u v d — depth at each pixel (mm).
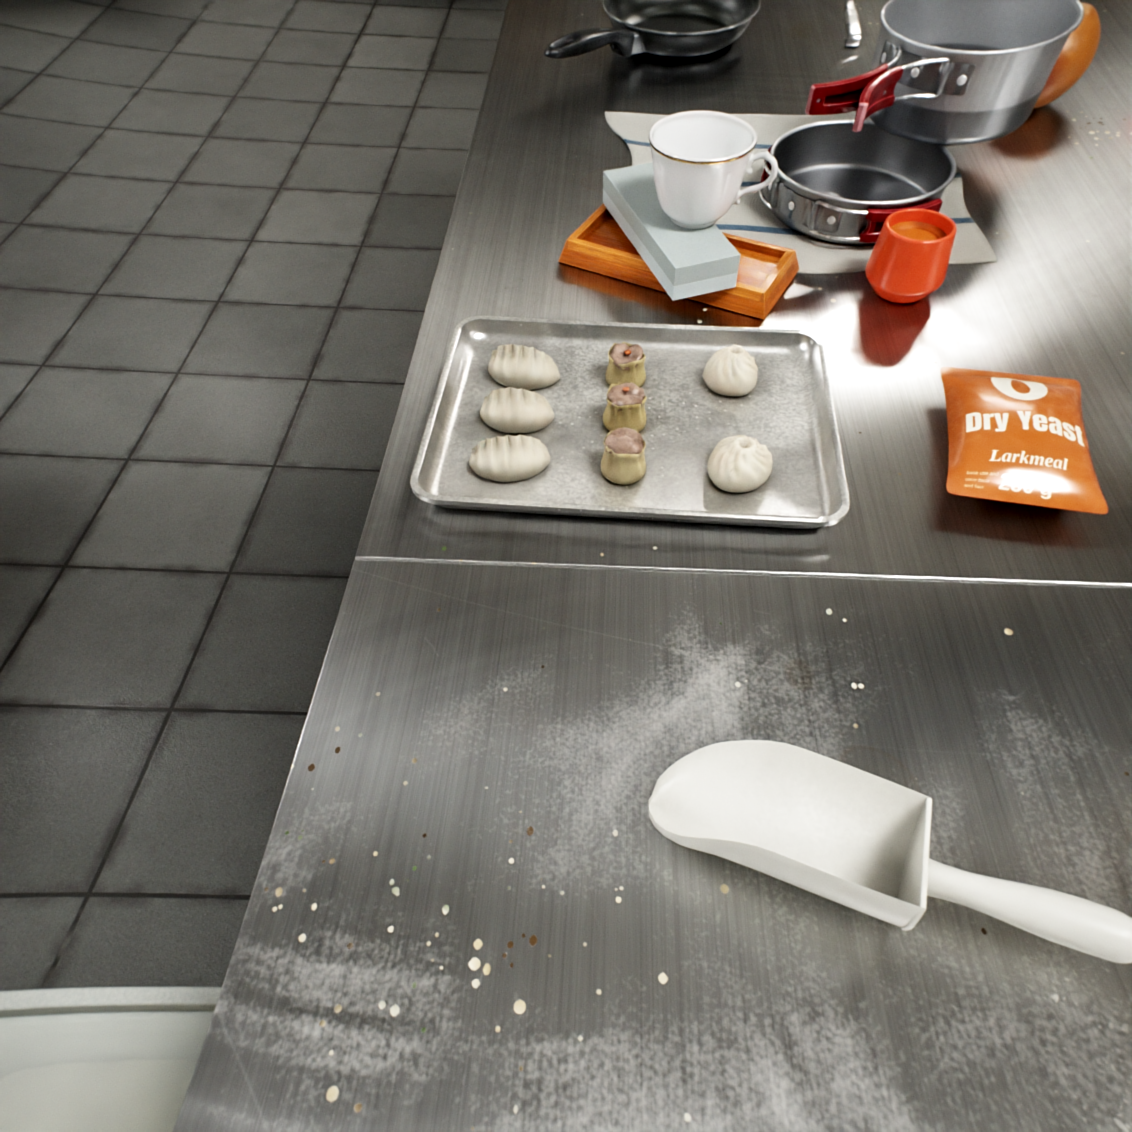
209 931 1219
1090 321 770
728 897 442
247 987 416
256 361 2080
